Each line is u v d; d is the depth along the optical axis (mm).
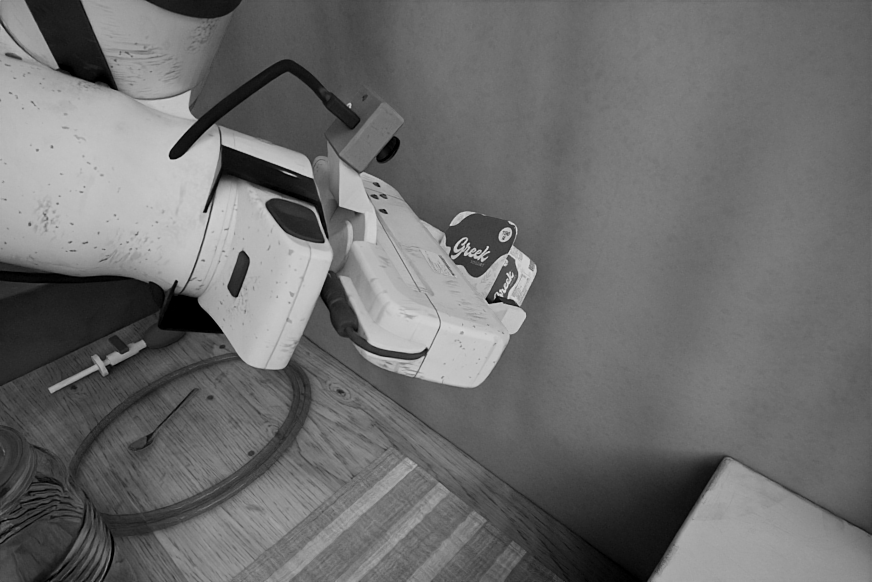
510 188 431
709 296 358
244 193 250
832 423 340
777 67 277
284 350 247
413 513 595
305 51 528
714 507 367
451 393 623
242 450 663
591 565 550
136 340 823
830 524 357
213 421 699
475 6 380
